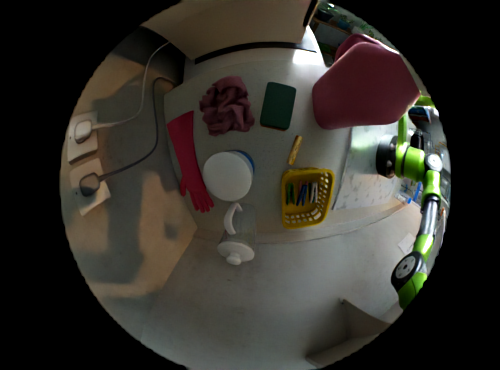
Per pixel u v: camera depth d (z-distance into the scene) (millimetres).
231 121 208
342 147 217
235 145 246
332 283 149
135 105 102
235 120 194
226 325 85
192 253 286
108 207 69
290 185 251
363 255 177
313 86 156
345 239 267
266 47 142
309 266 222
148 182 191
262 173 271
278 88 156
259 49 149
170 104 196
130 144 124
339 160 233
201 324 73
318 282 168
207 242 342
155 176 216
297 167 256
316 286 159
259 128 224
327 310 86
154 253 165
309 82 159
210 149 254
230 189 191
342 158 229
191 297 139
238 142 242
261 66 152
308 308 109
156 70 103
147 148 180
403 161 93
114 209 84
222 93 170
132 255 96
